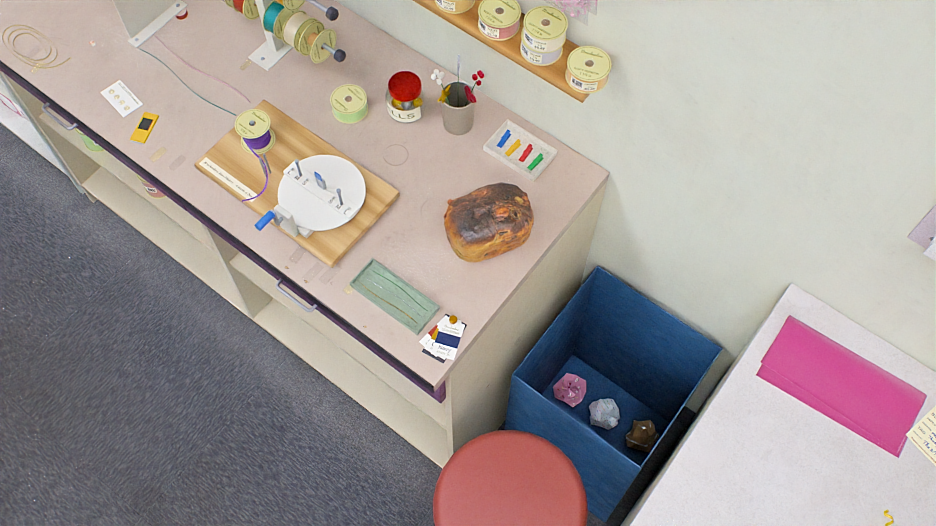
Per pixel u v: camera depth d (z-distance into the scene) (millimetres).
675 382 2335
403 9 1921
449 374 1701
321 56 1868
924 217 1387
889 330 1660
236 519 2422
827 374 1648
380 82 1965
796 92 1381
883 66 1245
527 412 2150
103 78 1964
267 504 2441
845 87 1314
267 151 1853
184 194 1831
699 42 1435
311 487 2463
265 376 2607
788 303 1719
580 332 2490
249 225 1799
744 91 1451
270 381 2601
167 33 2023
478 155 1880
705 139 1599
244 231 1793
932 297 1522
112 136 1895
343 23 2040
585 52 1578
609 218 2006
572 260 2061
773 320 1702
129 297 2719
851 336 1689
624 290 2145
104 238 2811
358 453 2507
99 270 2760
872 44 1230
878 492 1556
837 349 1648
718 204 1713
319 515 2429
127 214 2726
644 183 1820
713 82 1481
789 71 1360
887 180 1394
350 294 1732
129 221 2714
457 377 1764
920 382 1648
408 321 1704
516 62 1626
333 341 2184
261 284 2252
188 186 1840
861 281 1610
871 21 1205
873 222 1481
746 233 1724
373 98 1945
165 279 2747
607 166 1860
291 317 2575
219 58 1992
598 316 2341
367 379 2491
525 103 1885
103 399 2572
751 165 1571
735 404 1626
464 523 1810
